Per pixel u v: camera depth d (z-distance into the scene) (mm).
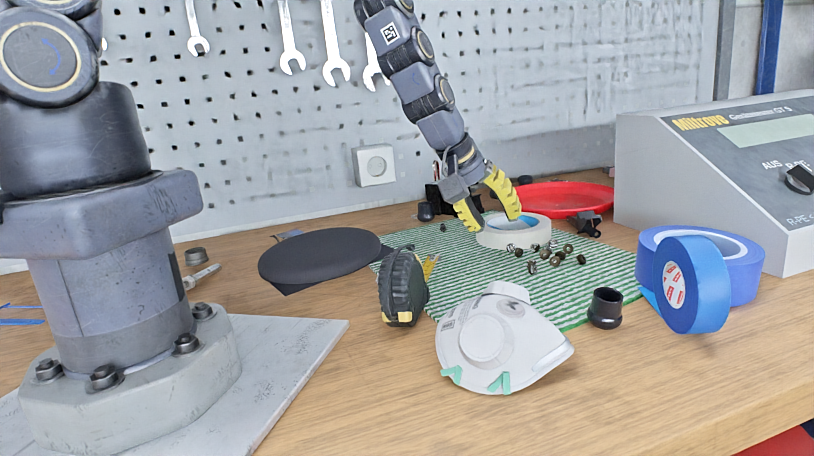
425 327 474
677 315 408
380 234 796
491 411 344
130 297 338
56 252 293
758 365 360
